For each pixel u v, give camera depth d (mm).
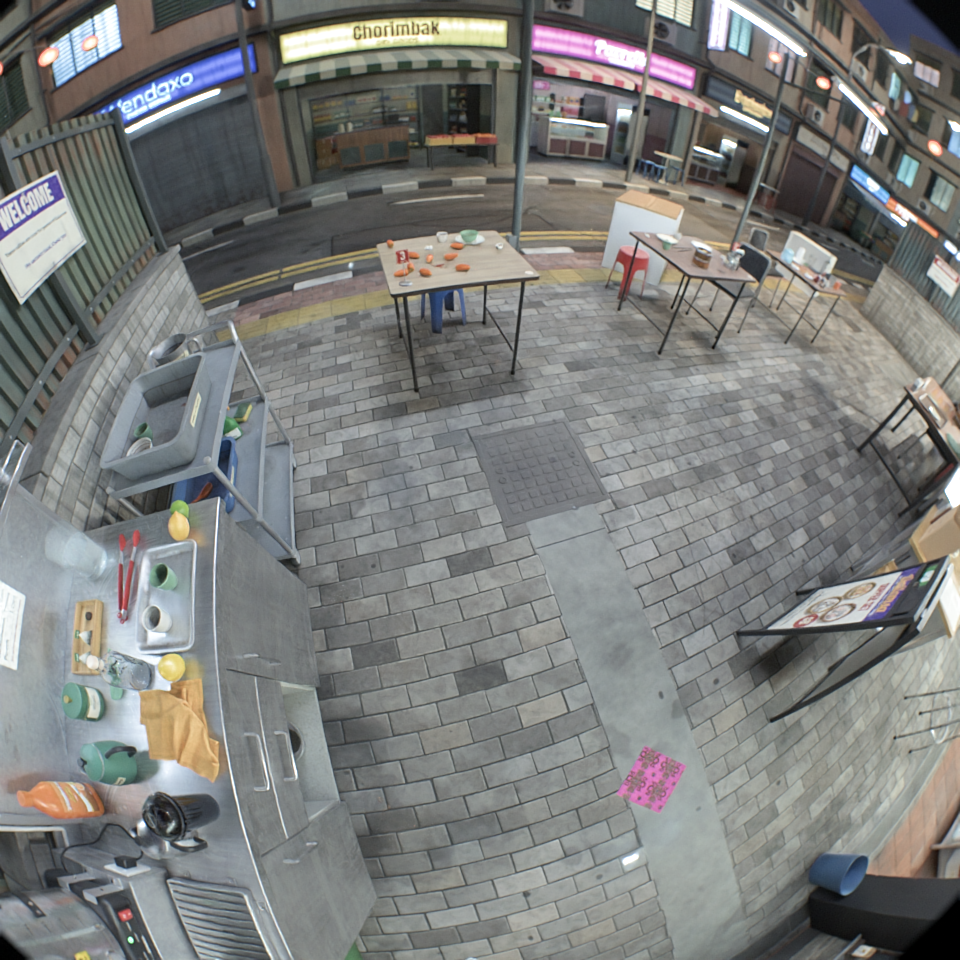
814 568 1625
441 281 1789
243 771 598
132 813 421
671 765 1164
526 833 1054
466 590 1669
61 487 817
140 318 1376
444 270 1865
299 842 631
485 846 1026
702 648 1458
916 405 1455
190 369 1174
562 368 2517
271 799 638
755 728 1195
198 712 603
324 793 1036
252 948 261
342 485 1989
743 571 1659
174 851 351
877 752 895
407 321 1929
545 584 1678
